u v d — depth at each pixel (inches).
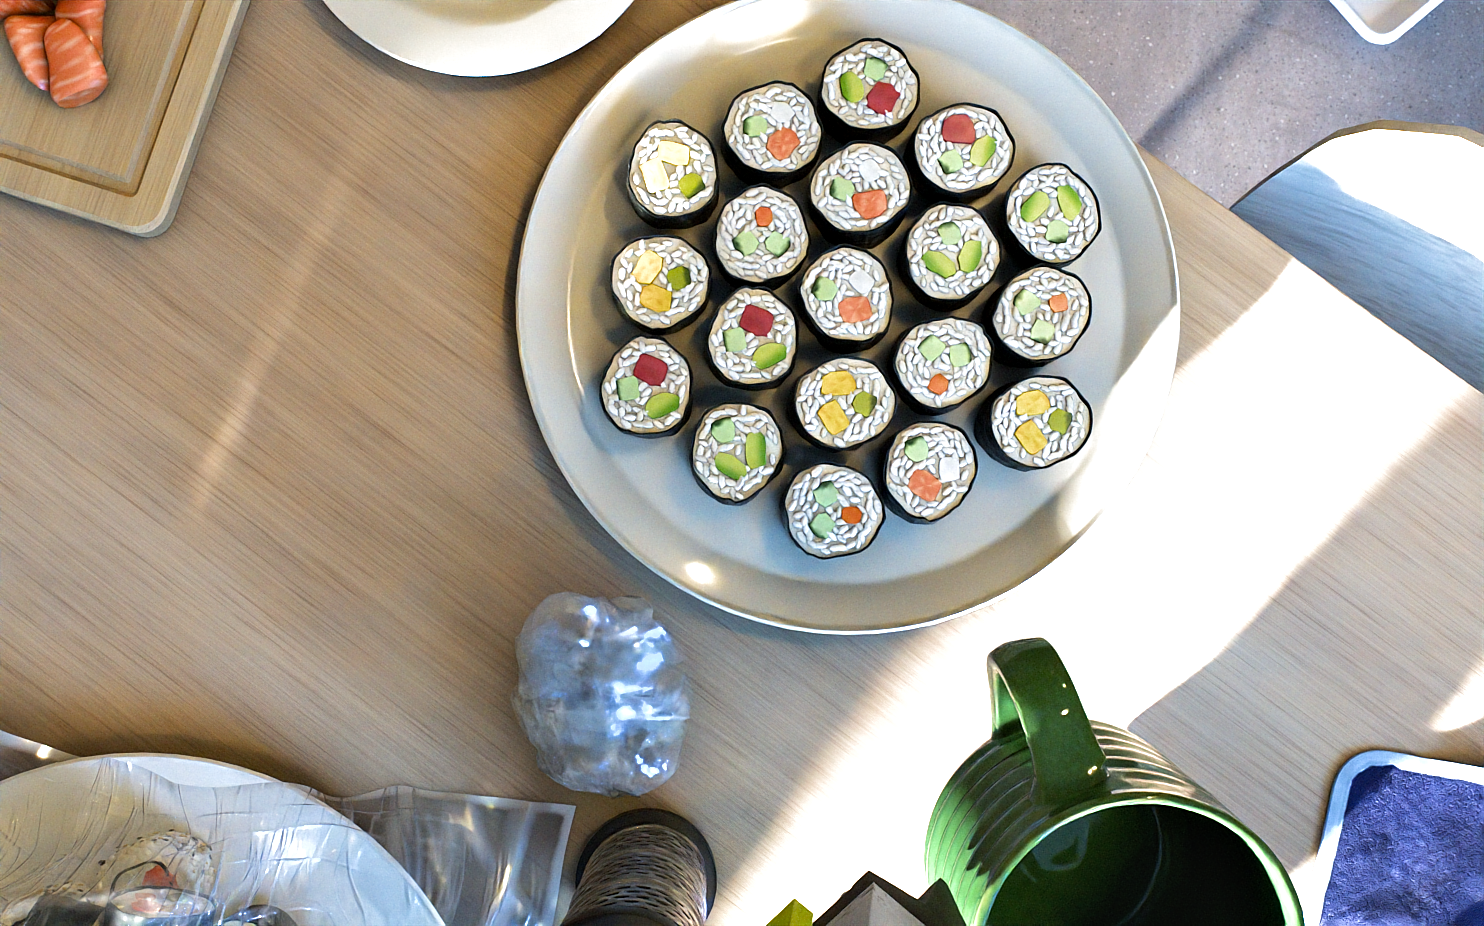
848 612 23.51
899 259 23.88
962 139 23.22
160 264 24.39
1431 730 24.05
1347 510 24.28
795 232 23.28
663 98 24.25
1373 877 23.79
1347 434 24.37
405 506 24.16
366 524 24.13
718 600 23.39
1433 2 54.57
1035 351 22.98
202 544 24.09
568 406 23.79
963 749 23.97
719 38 24.17
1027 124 24.31
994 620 24.12
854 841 23.86
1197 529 24.24
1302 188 25.18
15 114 24.06
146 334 24.31
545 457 24.23
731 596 23.46
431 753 23.90
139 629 23.99
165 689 23.93
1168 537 24.23
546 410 23.62
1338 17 55.56
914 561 23.81
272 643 23.99
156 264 24.39
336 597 24.05
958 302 23.60
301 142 24.55
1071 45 55.41
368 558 24.10
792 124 23.40
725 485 22.90
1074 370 24.05
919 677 24.04
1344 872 23.80
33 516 24.10
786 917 12.06
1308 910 23.72
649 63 24.03
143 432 24.21
